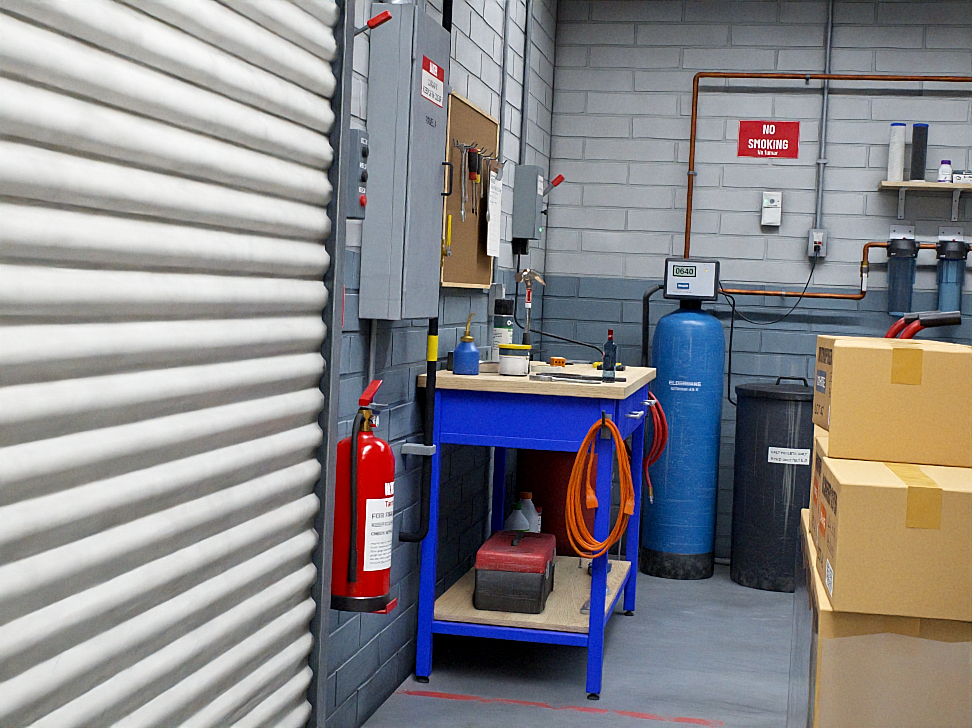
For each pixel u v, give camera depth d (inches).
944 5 238.31
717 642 191.31
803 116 243.39
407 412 159.36
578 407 160.83
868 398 93.08
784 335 245.39
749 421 228.59
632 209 249.60
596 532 160.36
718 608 212.48
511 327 187.99
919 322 126.44
